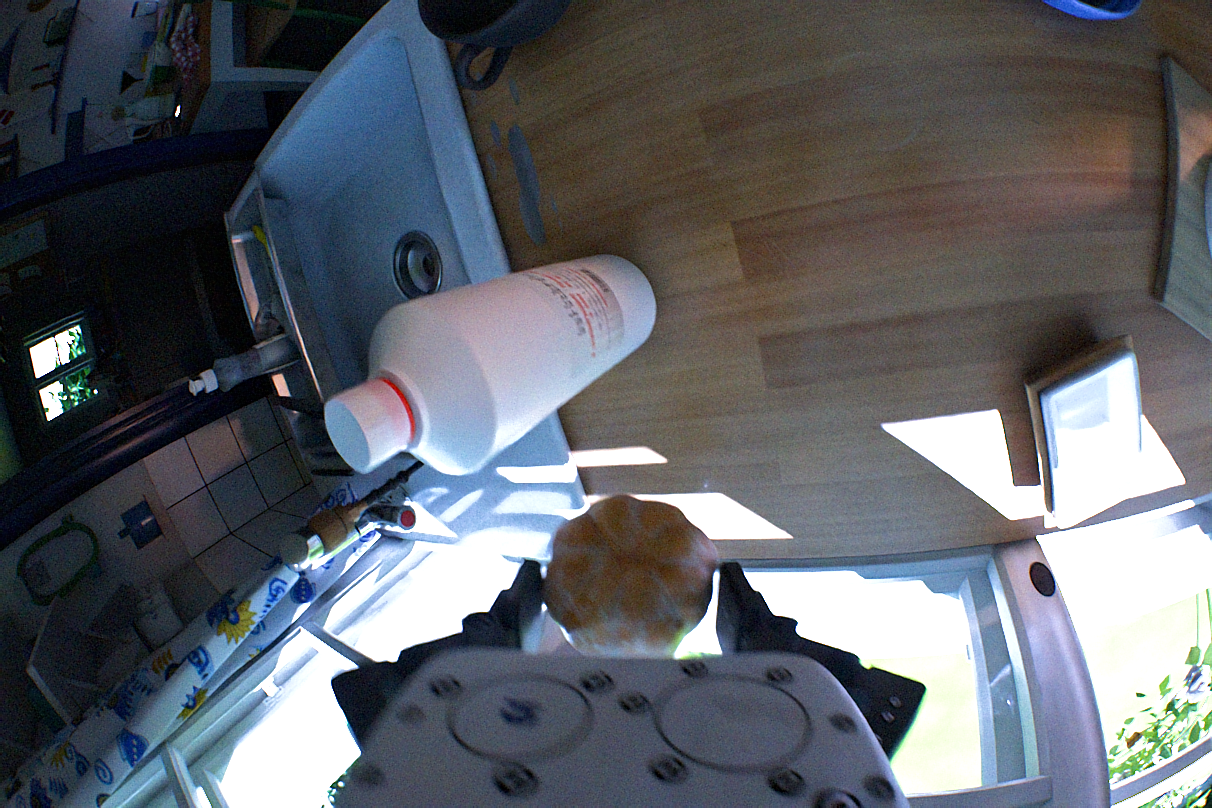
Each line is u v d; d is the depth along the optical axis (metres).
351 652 0.397
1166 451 0.159
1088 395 0.182
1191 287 0.106
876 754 0.052
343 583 0.544
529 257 0.364
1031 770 0.112
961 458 0.266
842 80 0.211
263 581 0.396
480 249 0.364
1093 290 0.174
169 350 2.400
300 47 1.368
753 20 0.216
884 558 0.331
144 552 0.732
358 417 0.144
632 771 0.054
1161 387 0.153
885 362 0.272
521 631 0.129
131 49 0.723
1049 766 0.100
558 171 0.322
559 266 0.262
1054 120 0.146
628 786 0.051
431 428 0.170
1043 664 0.161
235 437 1.040
